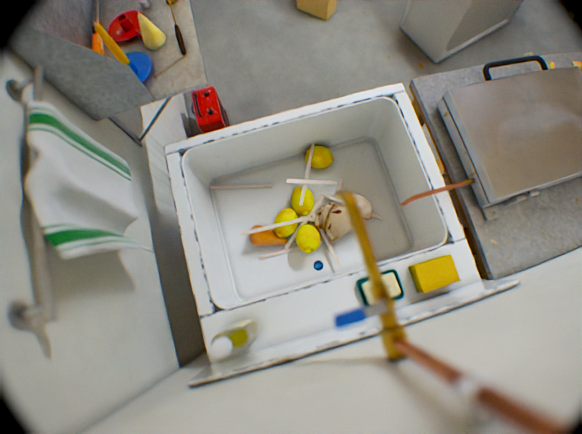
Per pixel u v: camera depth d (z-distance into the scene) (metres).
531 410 0.138
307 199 0.921
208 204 0.923
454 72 0.814
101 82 0.591
